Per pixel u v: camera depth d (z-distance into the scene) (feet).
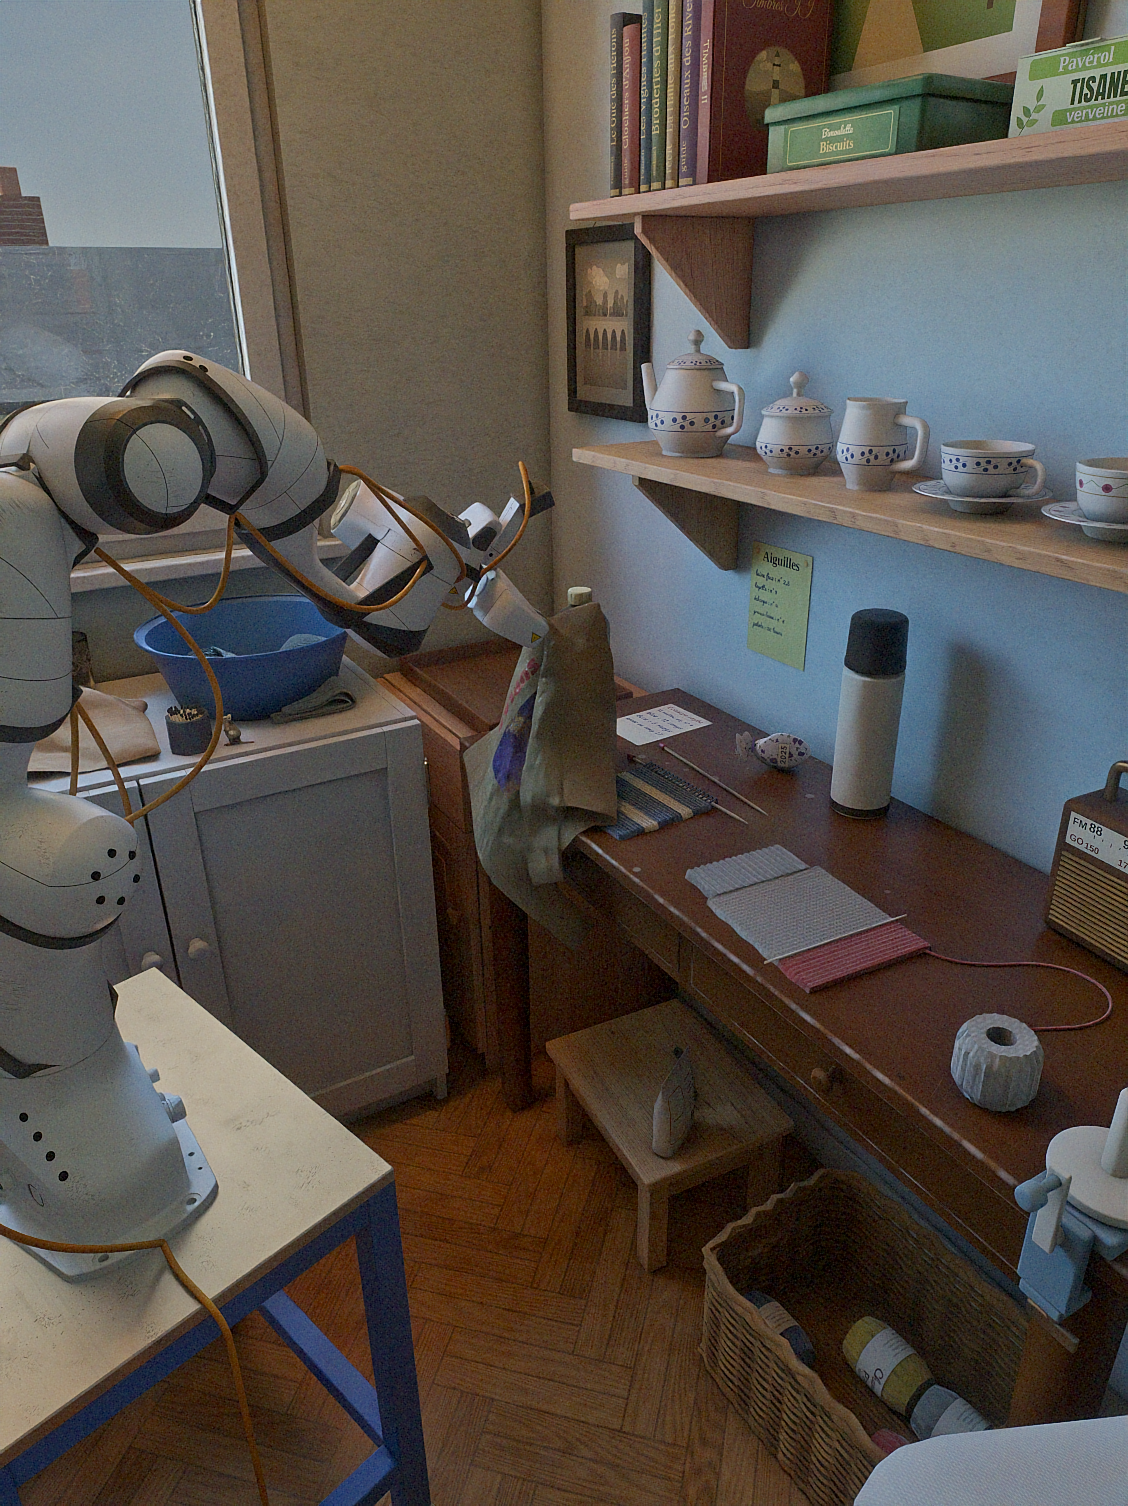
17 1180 2.957
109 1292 2.764
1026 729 3.937
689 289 4.547
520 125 5.816
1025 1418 2.854
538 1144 5.839
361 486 3.862
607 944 6.508
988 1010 3.202
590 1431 4.363
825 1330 4.732
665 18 3.992
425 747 5.897
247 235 5.347
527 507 3.979
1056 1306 2.479
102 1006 2.975
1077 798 3.405
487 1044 6.298
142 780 4.563
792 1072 3.489
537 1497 4.126
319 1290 5.000
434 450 6.222
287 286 5.600
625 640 6.327
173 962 4.903
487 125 5.726
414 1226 5.336
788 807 4.477
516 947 5.615
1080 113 2.849
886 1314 4.802
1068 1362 2.667
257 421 2.988
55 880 2.511
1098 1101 2.839
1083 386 3.446
